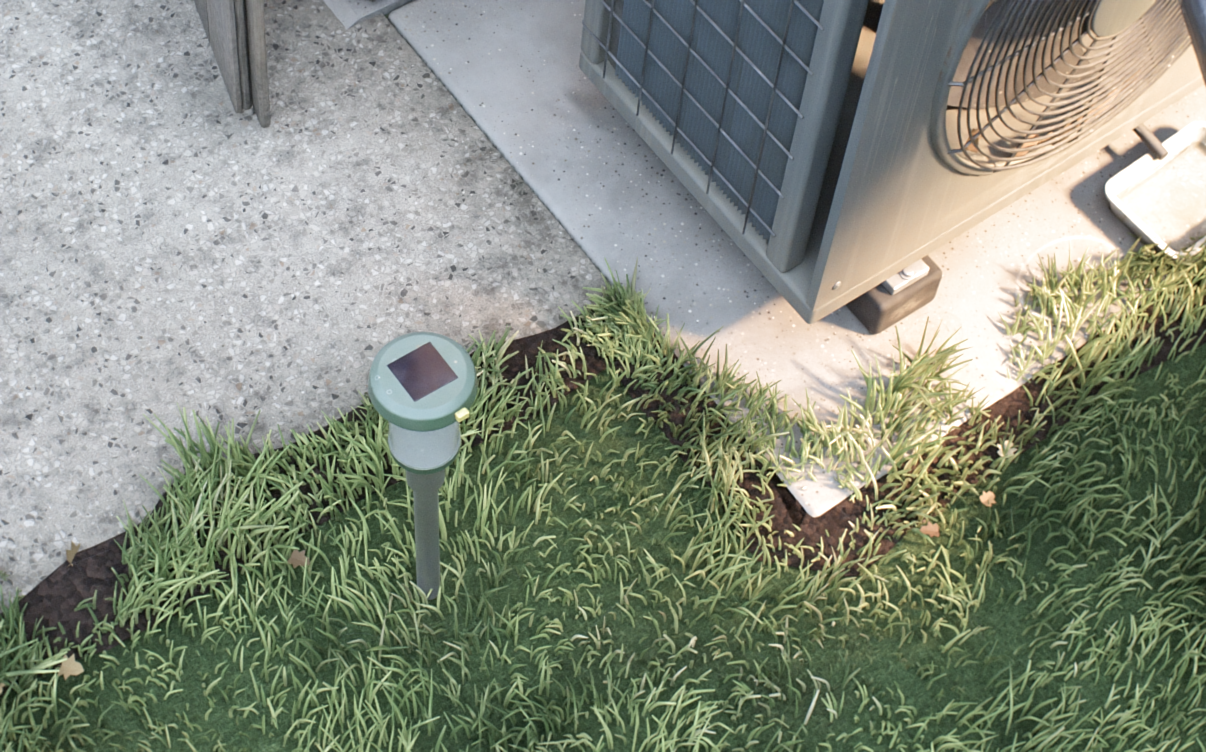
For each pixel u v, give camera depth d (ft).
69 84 7.831
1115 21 6.593
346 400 7.047
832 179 7.253
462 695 6.437
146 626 6.523
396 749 6.319
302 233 7.456
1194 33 4.274
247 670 6.459
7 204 7.485
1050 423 7.083
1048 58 7.002
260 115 7.568
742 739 6.373
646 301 7.300
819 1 6.156
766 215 6.978
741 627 6.539
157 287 7.294
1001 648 6.579
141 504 6.777
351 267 7.375
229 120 7.753
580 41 8.009
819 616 6.582
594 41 7.434
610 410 7.083
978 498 6.915
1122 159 7.759
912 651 6.568
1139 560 6.782
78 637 6.479
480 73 7.895
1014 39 6.247
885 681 6.503
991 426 7.019
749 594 6.643
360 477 6.784
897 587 6.707
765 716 6.422
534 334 7.234
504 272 7.386
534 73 7.905
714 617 6.626
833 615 6.641
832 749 6.358
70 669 6.322
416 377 5.692
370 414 6.928
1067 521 6.868
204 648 6.498
